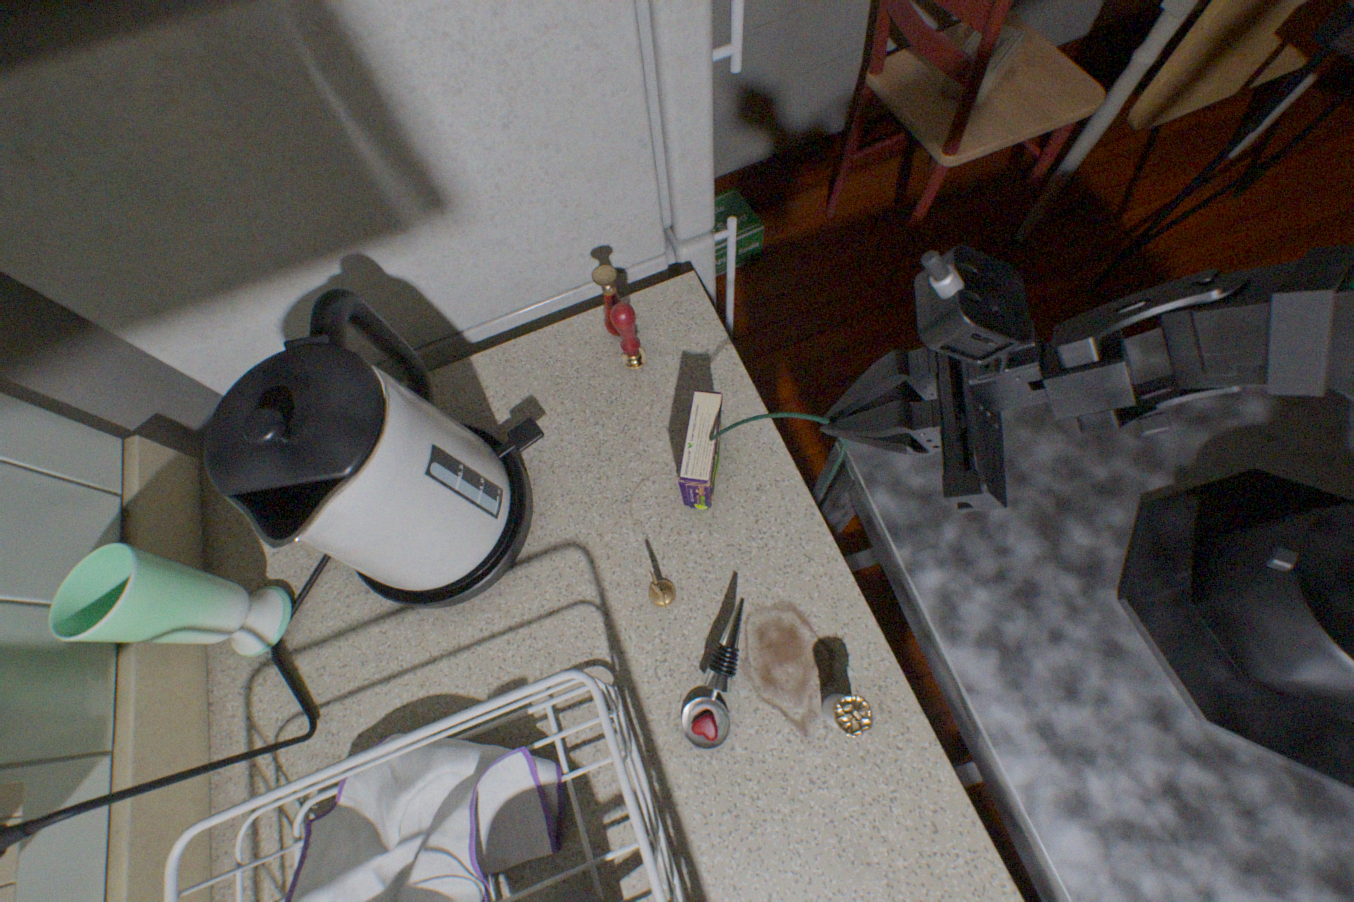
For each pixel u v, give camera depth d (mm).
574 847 436
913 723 444
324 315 399
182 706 484
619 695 475
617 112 484
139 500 520
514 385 603
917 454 389
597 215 573
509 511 515
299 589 542
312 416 347
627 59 448
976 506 335
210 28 345
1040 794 387
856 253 1723
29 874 362
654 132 527
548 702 456
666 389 581
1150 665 409
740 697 464
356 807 442
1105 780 387
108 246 431
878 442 398
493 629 507
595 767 436
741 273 1740
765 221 1808
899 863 411
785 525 515
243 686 512
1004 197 1488
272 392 358
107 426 539
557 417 583
